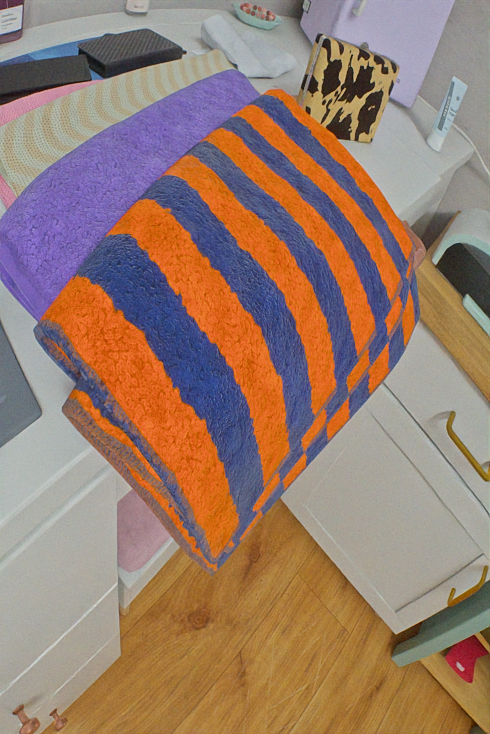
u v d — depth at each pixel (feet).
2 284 0.603
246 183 0.693
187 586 2.825
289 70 1.560
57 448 0.502
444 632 2.370
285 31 2.156
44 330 0.441
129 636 2.504
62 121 0.750
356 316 0.778
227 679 2.539
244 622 2.800
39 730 1.630
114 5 1.612
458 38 2.085
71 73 0.966
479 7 1.863
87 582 0.817
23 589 0.561
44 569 0.590
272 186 0.725
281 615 2.901
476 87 2.155
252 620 2.823
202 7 2.035
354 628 2.980
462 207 2.601
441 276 1.900
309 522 2.942
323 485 2.709
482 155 2.332
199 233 0.571
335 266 0.733
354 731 2.505
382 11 1.593
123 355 0.464
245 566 3.035
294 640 2.818
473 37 2.002
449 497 1.985
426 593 2.349
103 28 1.403
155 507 0.511
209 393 0.519
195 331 0.522
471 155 2.297
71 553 0.650
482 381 1.620
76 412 0.444
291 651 2.766
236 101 0.920
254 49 1.568
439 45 2.209
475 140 2.326
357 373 0.869
